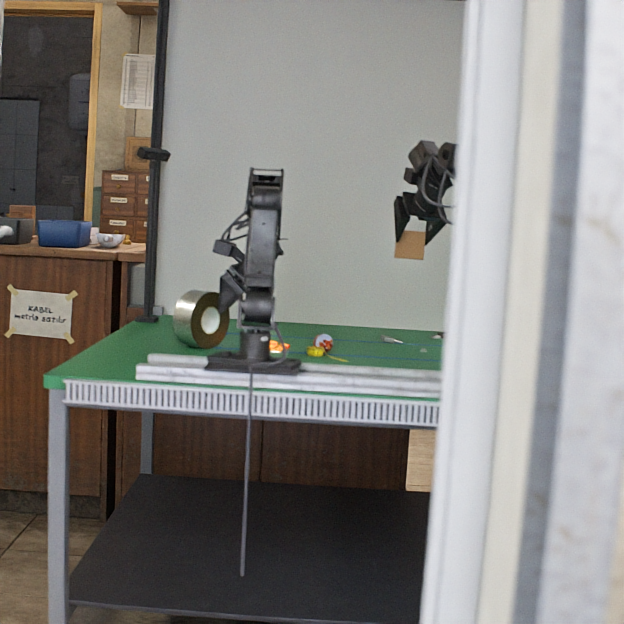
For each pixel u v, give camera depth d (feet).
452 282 3.296
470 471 3.345
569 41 2.479
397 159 9.671
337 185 9.712
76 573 7.133
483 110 3.213
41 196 27.101
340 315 9.849
